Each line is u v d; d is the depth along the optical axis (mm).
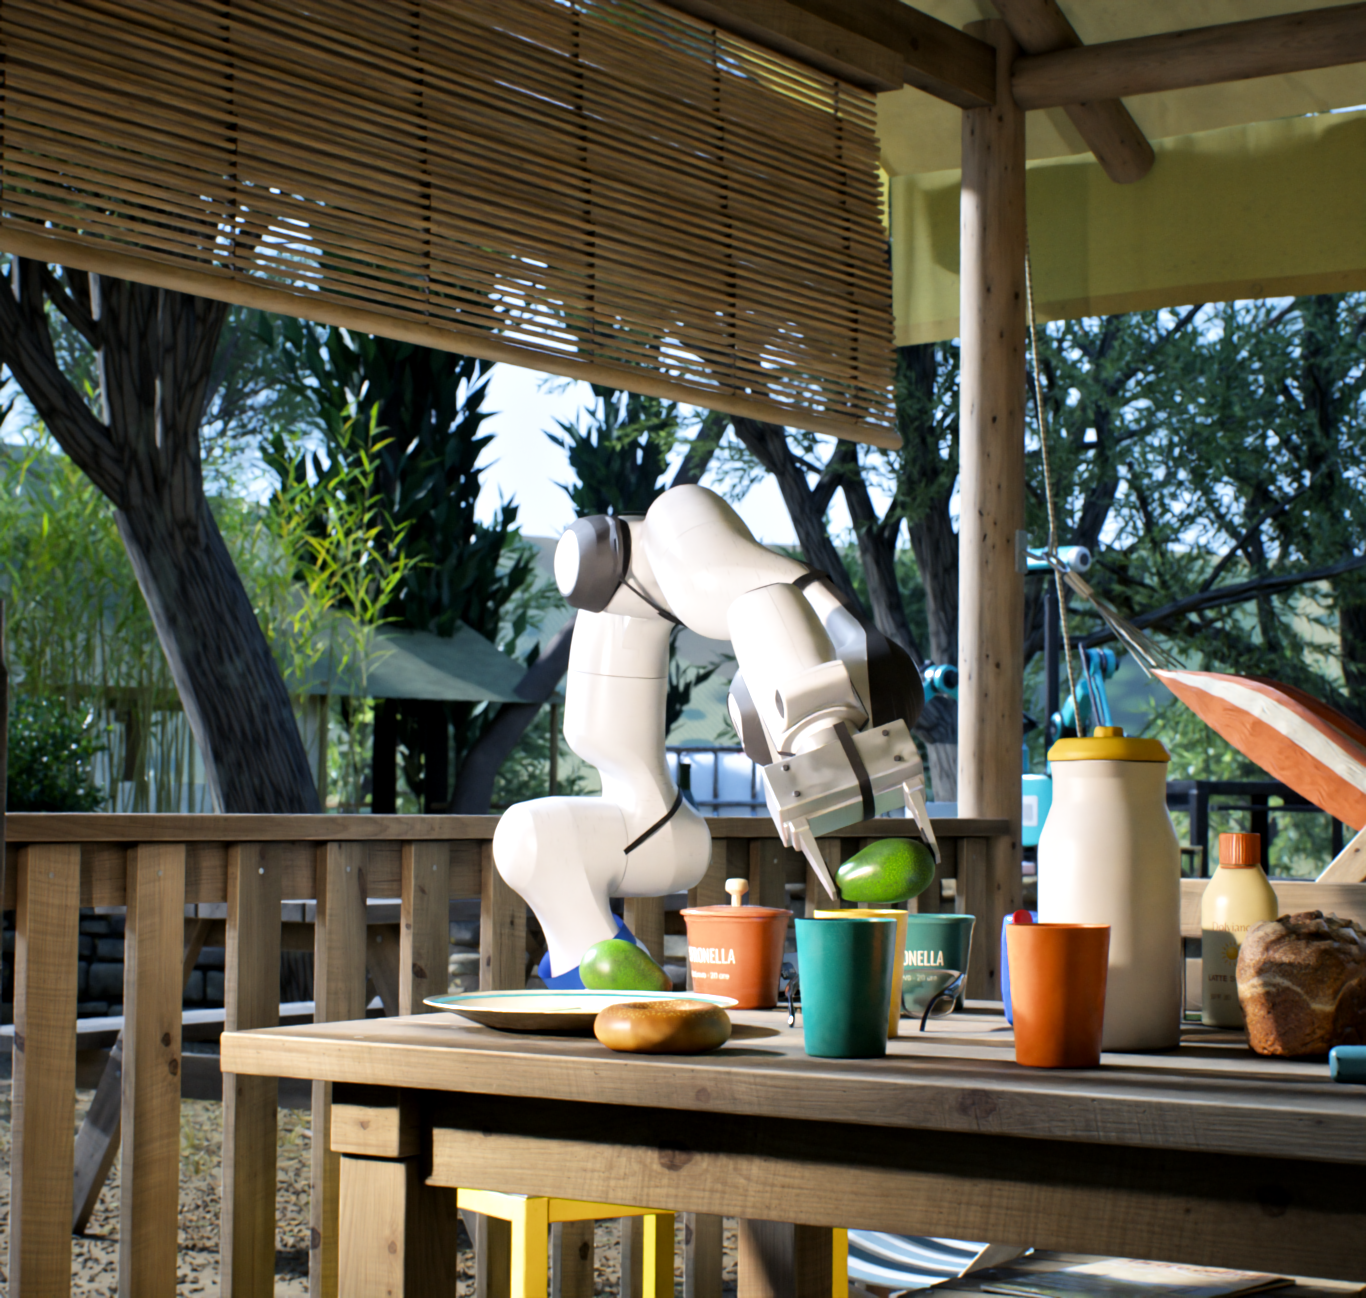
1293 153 4861
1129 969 2156
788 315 4115
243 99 3170
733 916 2566
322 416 31704
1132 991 2155
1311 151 4842
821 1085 1958
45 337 8383
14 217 8363
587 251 3705
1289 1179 1835
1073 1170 1920
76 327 8467
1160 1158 1885
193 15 3121
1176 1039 2181
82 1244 6000
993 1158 1954
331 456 32270
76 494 20412
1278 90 4802
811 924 2088
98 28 2985
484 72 3571
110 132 2985
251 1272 3142
